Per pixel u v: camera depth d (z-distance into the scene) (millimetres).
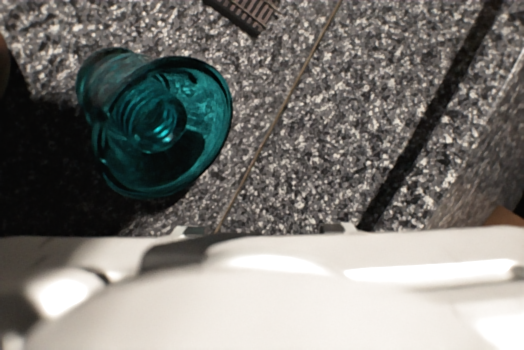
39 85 269
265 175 454
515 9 281
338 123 407
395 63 376
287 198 433
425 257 119
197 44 337
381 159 376
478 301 88
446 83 345
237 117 412
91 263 121
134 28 294
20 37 243
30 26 244
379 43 388
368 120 387
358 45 401
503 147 363
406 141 363
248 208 463
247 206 464
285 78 426
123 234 394
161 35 311
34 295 79
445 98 344
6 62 202
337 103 409
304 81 436
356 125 394
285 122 445
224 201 467
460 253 121
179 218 434
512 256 115
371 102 387
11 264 118
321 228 192
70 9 255
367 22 397
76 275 84
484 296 90
